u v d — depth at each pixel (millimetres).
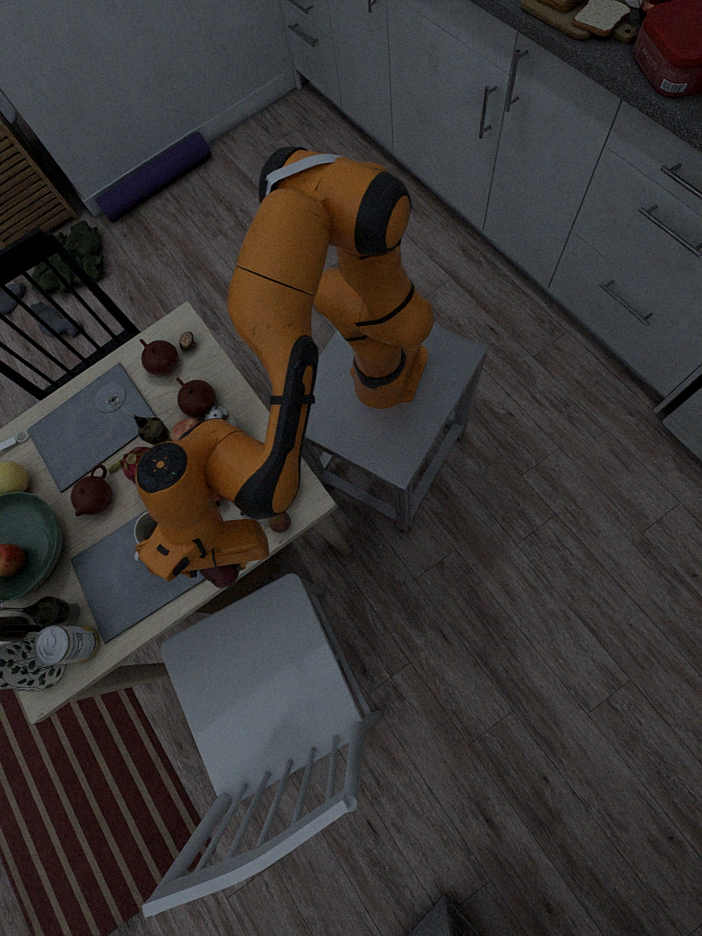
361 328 984
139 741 1693
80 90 2057
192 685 1291
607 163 1335
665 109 1086
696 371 1512
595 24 1158
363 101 2147
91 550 1133
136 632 1065
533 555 1702
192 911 1519
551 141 1447
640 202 1323
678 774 1451
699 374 1509
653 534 1667
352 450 1271
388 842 1505
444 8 1468
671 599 1598
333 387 1334
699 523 1656
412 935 1388
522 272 2050
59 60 1937
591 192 1439
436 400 1280
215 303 2224
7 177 2192
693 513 1669
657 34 1050
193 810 1603
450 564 1733
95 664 1057
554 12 1207
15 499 1154
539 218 1687
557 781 1491
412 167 2146
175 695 1728
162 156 2409
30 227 2417
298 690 1250
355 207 628
